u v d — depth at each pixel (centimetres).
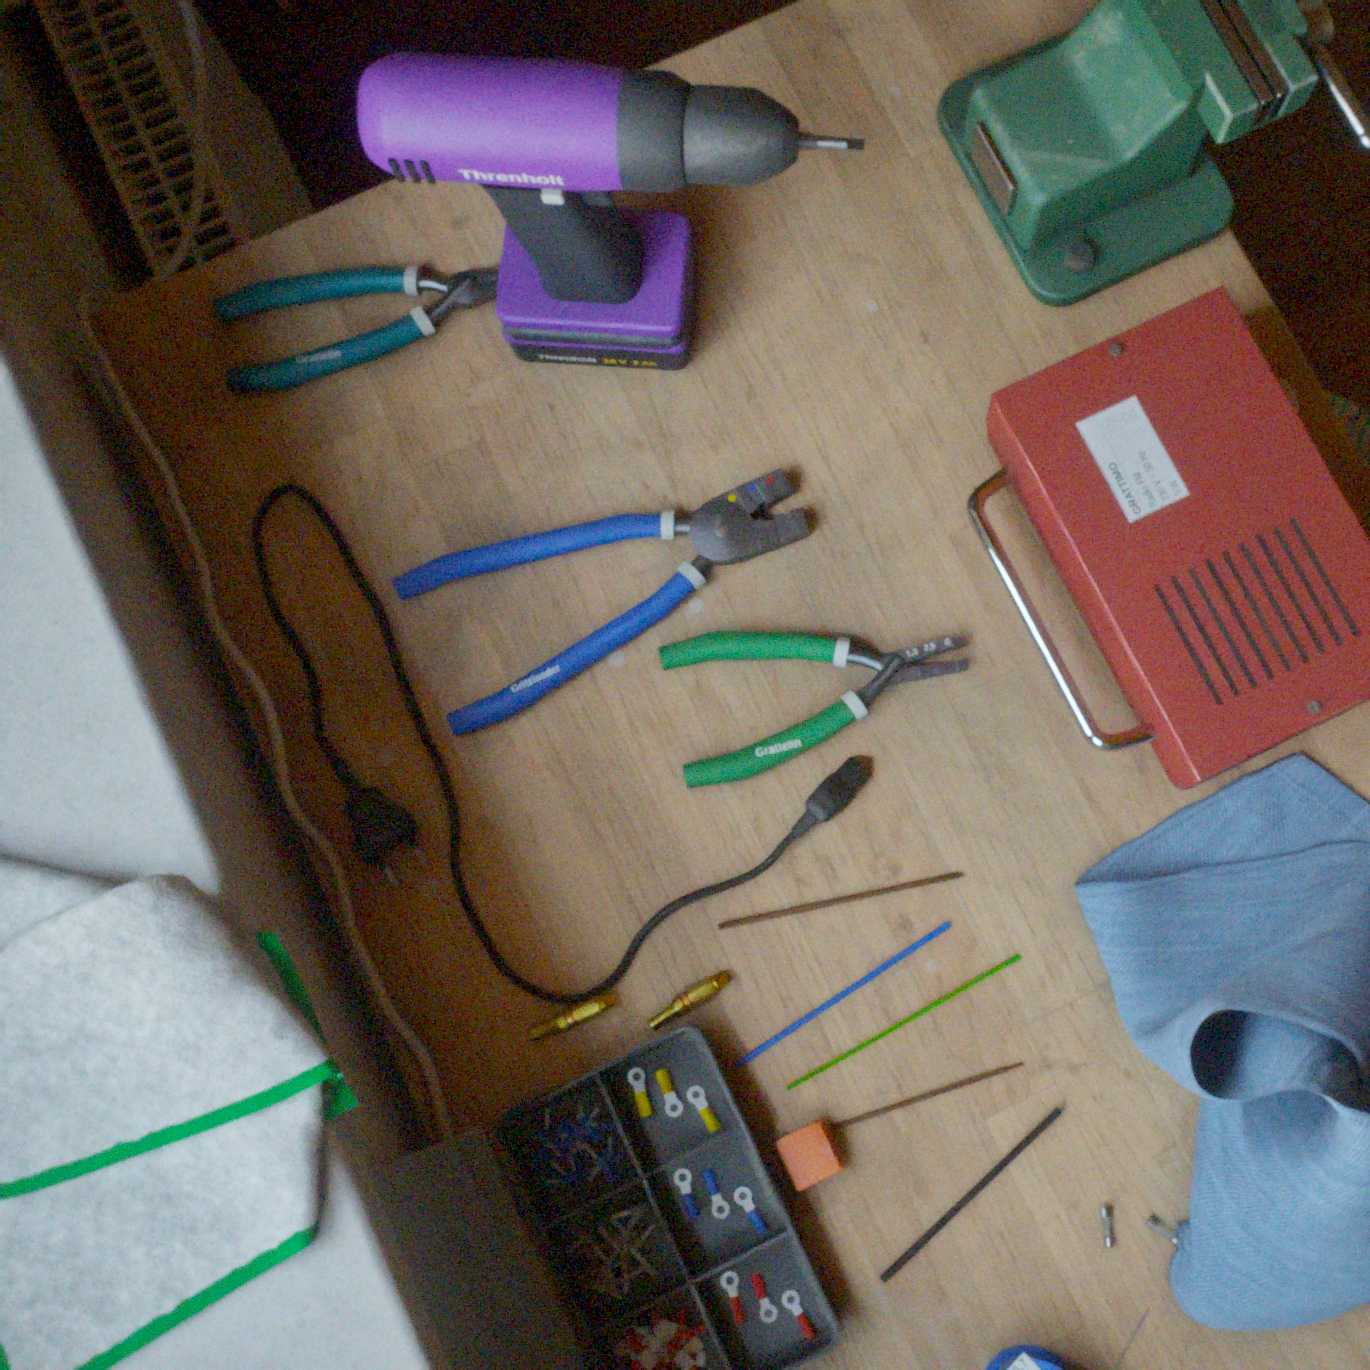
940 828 86.9
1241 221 188.6
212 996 63.6
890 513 90.2
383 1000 84.4
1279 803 86.9
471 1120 83.9
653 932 85.8
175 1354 63.8
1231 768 86.5
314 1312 64.1
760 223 93.4
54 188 109.2
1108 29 85.3
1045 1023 85.0
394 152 71.4
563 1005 85.1
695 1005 84.2
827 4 96.1
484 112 70.3
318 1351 63.8
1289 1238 76.3
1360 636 82.6
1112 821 87.0
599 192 77.2
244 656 88.5
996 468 90.7
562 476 90.5
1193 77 81.5
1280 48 81.8
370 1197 66.2
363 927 85.8
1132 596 83.0
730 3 193.6
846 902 85.9
